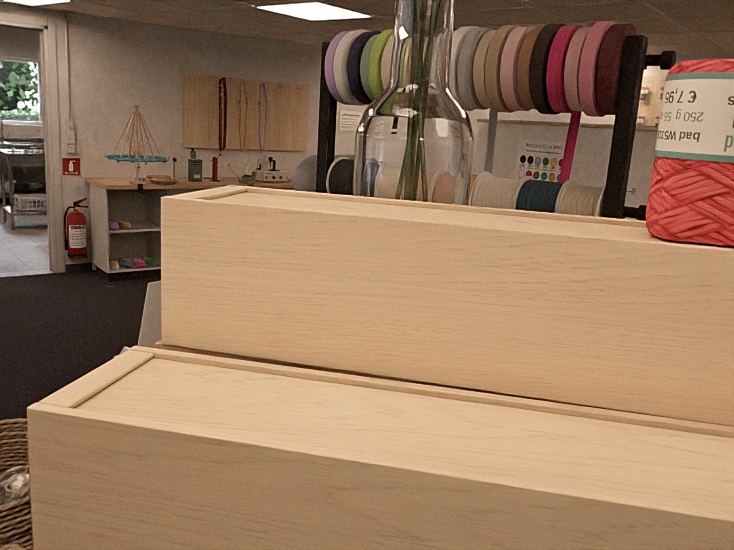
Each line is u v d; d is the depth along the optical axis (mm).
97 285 5726
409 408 454
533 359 468
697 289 435
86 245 6044
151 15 5593
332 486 378
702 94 438
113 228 5765
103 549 420
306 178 1627
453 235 464
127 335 4520
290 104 7093
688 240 458
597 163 3959
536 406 464
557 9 4179
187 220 508
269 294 504
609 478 378
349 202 586
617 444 421
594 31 947
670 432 443
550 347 464
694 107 443
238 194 594
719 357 440
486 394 475
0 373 3762
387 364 494
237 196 579
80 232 5944
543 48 980
